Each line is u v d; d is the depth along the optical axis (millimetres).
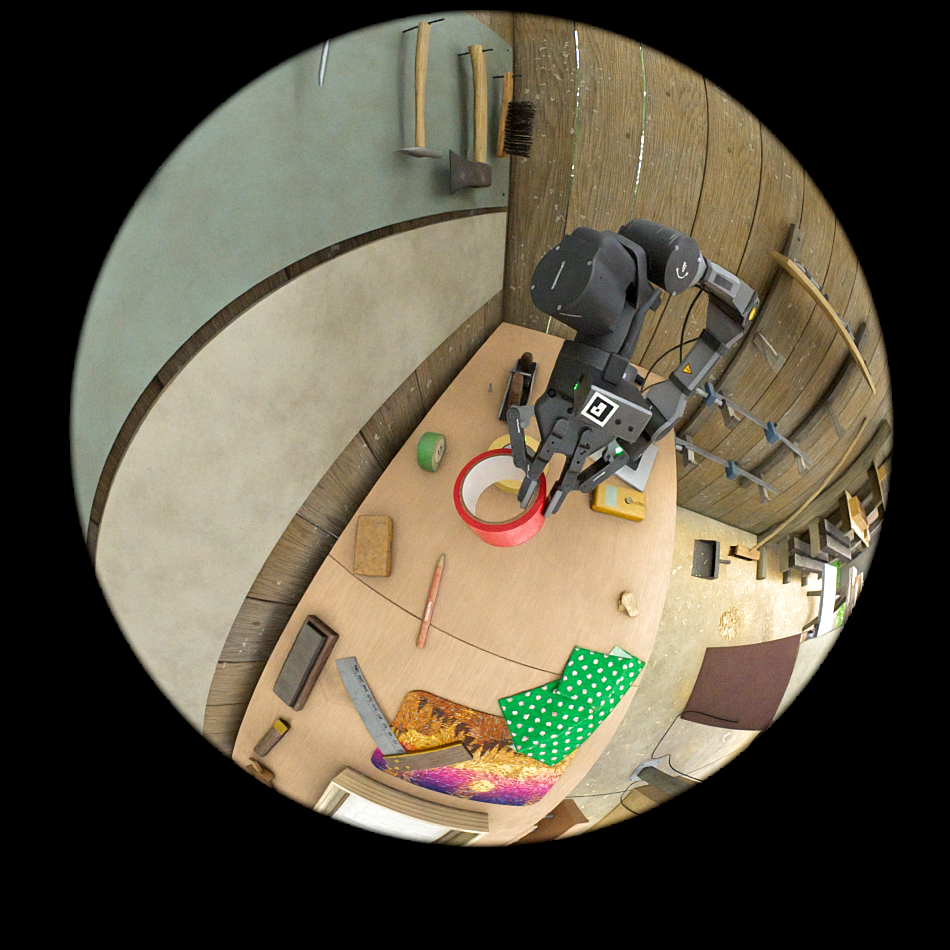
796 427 504
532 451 513
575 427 219
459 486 286
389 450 573
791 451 574
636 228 137
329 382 320
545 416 224
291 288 205
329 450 362
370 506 456
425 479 498
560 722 199
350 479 464
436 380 674
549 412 222
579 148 382
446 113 203
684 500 1229
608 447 222
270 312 193
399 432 589
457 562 399
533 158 462
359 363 365
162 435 101
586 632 313
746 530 1076
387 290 354
